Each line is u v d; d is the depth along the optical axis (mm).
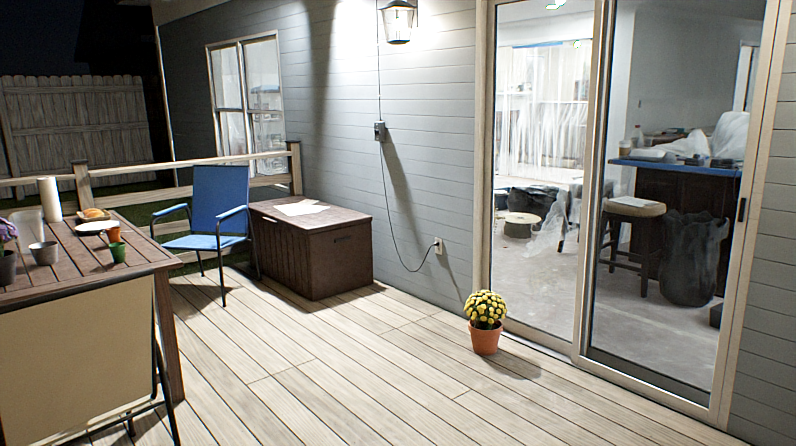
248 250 5131
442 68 3306
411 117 3618
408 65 3549
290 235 3980
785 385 2124
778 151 2003
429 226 3672
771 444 2203
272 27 4932
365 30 3846
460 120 3264
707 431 2349
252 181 4685
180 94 7336
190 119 7193
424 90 3470
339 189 4512
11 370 1565
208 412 2582
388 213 3955
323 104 4472
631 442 2290
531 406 2563
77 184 3820
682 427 2380
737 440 2286
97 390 1805
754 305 2161
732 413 2304
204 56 6389
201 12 6218
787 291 2061
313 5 4324
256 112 5556
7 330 1509
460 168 3337
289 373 2917
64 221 3399
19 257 2631
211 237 4151
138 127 8844
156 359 1961
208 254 4557
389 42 3380
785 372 2115
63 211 3825
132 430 2405
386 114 3827
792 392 2109
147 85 8812
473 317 2969
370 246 4119
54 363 1652
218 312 3744
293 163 4867
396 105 3721
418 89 3513
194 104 6964
